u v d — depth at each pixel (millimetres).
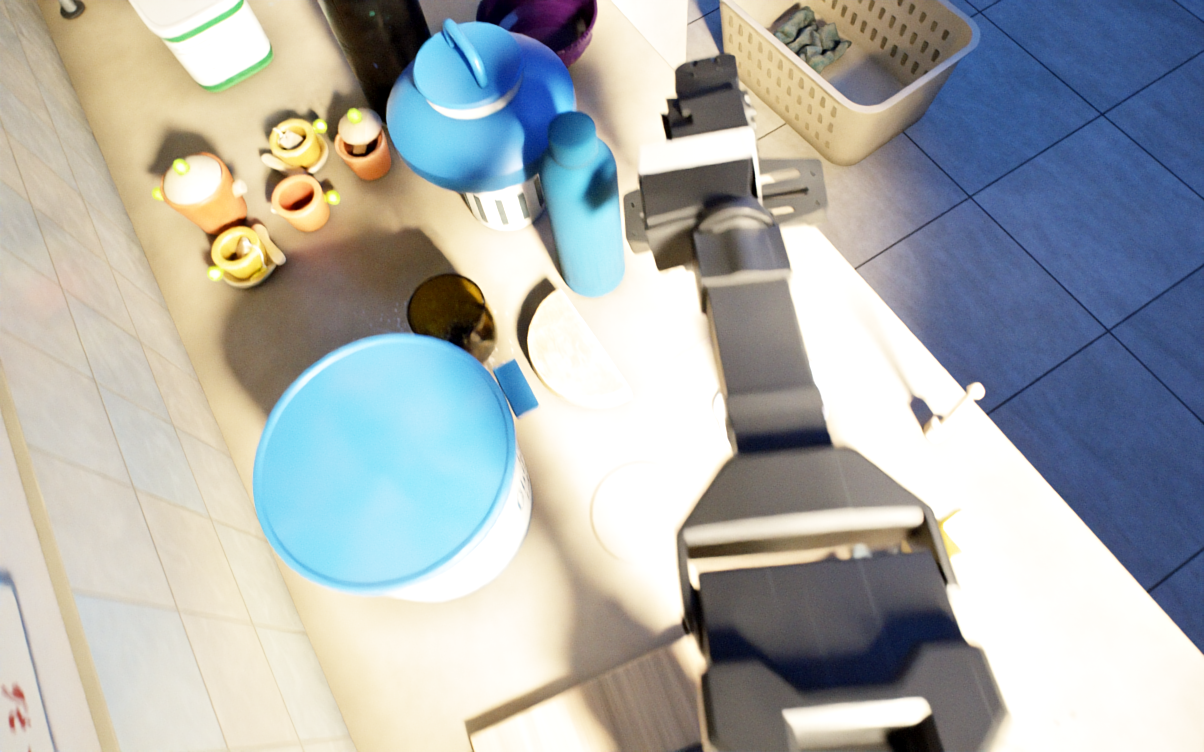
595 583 689
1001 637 649
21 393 475
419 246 847
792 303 359
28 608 389
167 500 579
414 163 701
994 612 657
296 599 701
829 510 291
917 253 1824
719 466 307
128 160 924
